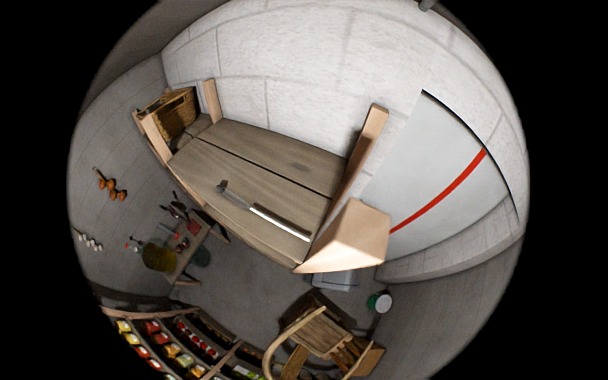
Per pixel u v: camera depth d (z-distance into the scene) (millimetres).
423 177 482
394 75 173
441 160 377
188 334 476
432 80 130
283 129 422
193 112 463
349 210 91
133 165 481
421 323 438
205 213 1396
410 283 922
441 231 596
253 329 947
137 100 331
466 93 87
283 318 1071
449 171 375
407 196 605
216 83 375
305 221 272
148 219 691
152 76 335
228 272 1312
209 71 339
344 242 78
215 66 315
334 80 245
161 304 677
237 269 1350
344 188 428
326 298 1230
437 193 478
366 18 104
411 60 129
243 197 293
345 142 354
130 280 413
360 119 286
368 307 1132
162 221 844
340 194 458
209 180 312
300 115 357
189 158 354
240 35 210
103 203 255
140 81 275
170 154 349
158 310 548
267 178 327
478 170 253
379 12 79
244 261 1417
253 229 254
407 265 925
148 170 617
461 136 256
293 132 414
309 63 236
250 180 321
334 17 128
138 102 345
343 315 1097
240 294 1183
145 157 562
